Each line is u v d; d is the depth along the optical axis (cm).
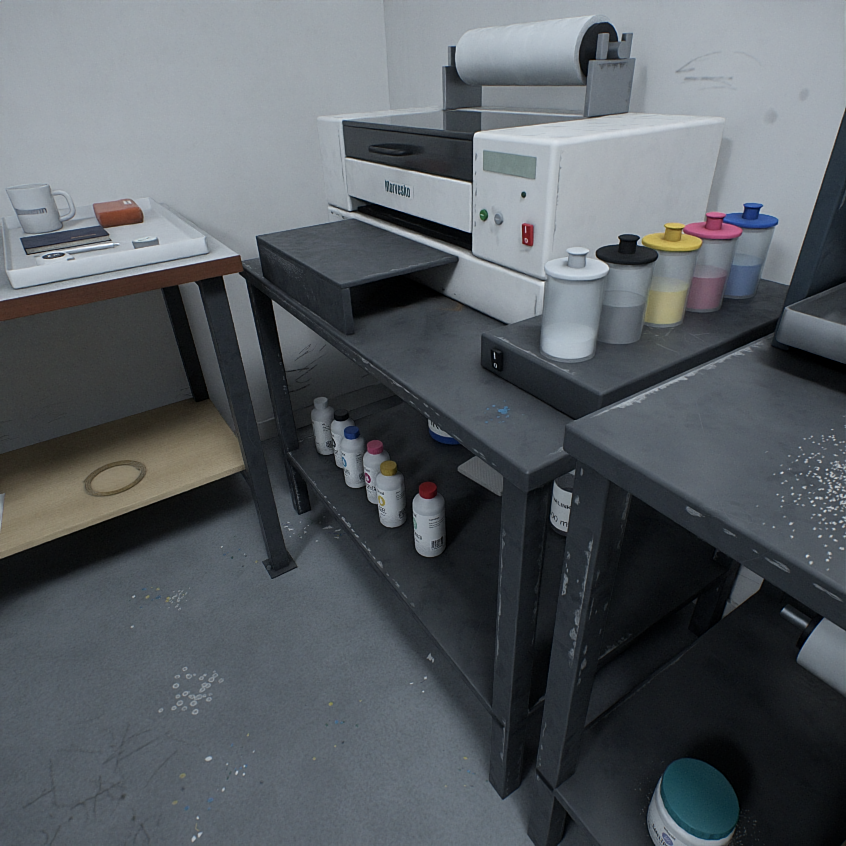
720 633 98.7
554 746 74.7
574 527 55.9
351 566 145.0
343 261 94.7
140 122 139.1
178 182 149.1
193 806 98.9
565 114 101.4
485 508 128.7
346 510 130.0
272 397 143.1
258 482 129.3
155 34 133.3
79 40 126.5
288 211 168.0
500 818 95.5
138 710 114.3
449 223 93.8
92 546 155.0
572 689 66.4
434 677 117.9
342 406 208.2
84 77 129.7
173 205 150.8
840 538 37.6
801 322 53.3
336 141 117.4
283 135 158.2
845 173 51.3
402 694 115.0
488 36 108.4
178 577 144.2
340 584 140.1
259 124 153.7
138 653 125.7
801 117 83.7
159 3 131.3
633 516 124.6
